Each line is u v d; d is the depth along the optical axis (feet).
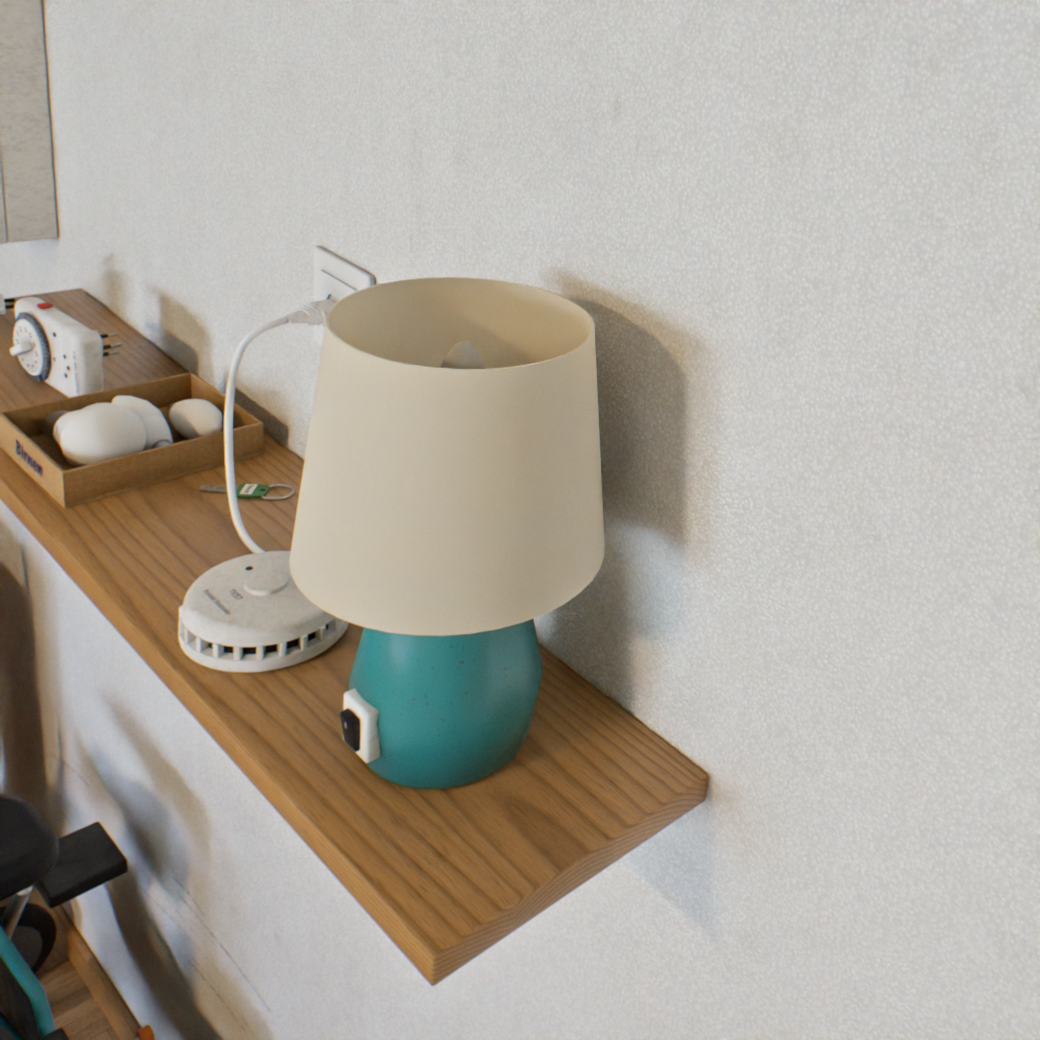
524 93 2.519
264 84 3.223
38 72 4.168
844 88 1.979
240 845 4.250
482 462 2.020
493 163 2.629
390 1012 3.688
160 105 3.658
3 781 6.208
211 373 3.745
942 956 2.165
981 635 1.987
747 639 2.358
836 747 2.249
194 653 2.548
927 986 2.201
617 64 2.321
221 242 3.548
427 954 1.999
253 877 4.222
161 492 3.158
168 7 3.513
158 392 3.543
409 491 1.999
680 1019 2.716
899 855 2.191
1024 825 1.996
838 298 2.063
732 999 2.581
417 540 2.019
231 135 3.394
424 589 2.040
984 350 1.889
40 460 3.066
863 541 2.119
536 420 2.066
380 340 2.329
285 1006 4.232
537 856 2.221
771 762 2.373
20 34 4.090
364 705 2.260
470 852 2.205
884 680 2.143
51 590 5.153
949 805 2.094
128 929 5.258
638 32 2.269
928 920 2.172
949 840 2.107
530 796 2.359
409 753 2.271
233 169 3.421
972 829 2.069
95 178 4.080
